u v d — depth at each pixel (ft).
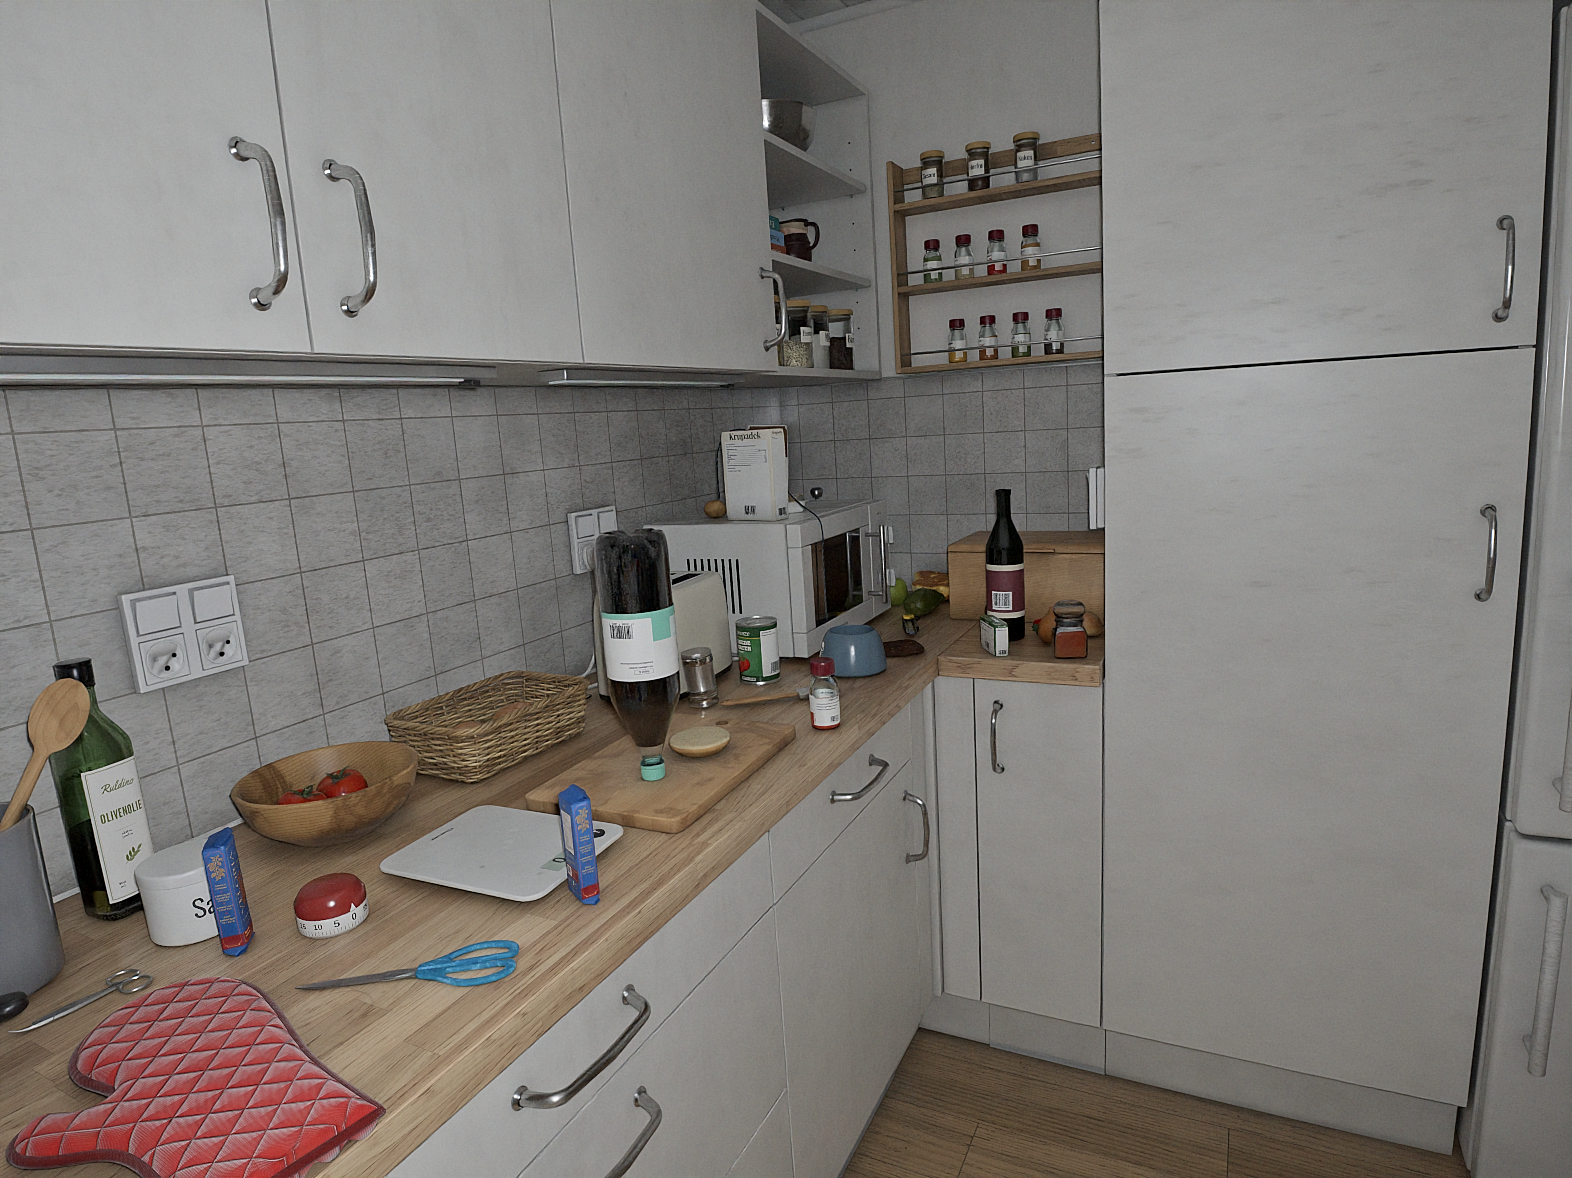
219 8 2.454
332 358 2.944
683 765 3.902
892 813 5.317
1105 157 4.770
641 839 3.347
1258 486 4.733
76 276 2.170
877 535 6.334
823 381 7.285
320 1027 2.345
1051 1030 6.095
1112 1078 5.932
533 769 4.129
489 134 3.372
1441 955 4.733
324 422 4.030
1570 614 4.028
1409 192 4.198
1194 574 4.959
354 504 4.180
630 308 4.181
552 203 3.692
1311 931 5.016
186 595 3.464
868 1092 5.084
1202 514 4.884
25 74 2.053
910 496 7.601
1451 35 4.011
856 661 5.224
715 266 4.838
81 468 3.163
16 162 2.046
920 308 7.294
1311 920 5.006
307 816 3.247
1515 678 4.391
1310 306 4.473
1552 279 3.995
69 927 2.925
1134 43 4.604
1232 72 4.433
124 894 2.954
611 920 2.797
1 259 2.029
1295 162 4.385
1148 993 5.517
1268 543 4.761
